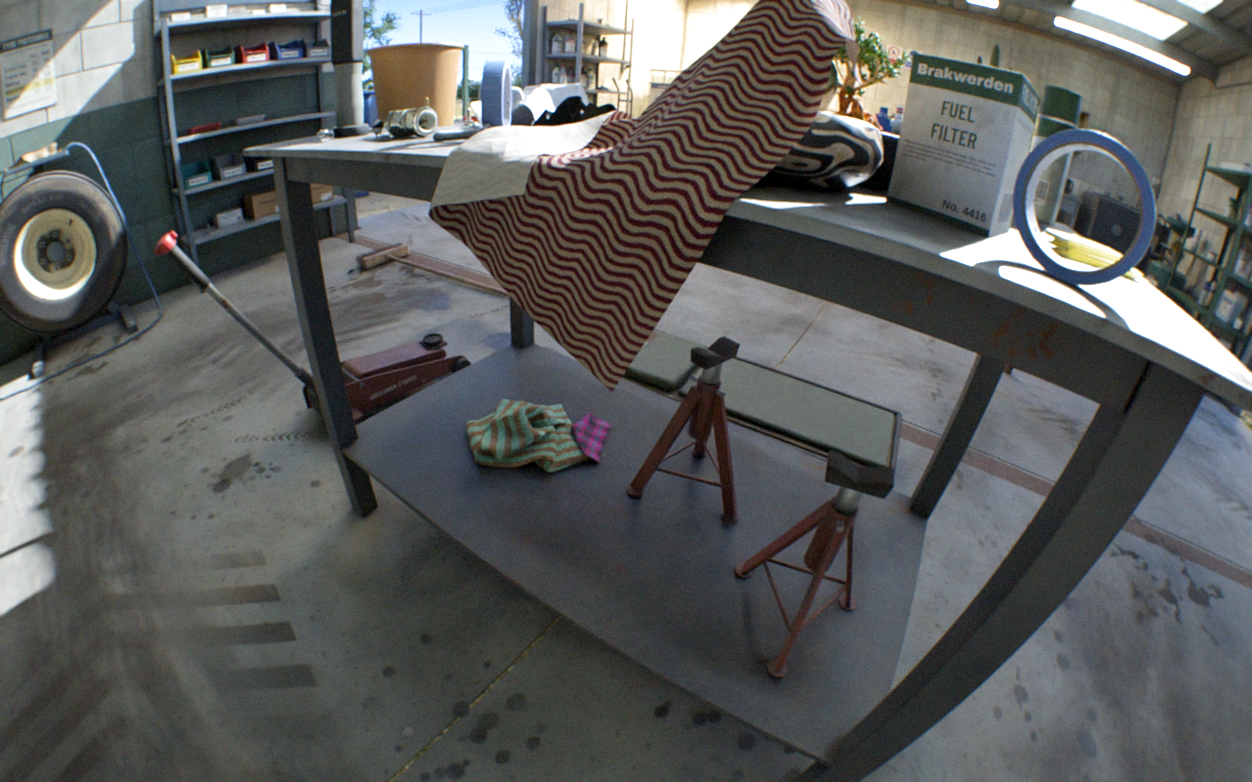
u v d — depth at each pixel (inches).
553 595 29.54
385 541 41.90
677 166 12.27
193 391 58.75
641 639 27.19
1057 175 19.87
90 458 44.26
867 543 33.76
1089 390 9.16
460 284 94.94
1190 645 27.21
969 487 51.34
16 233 48.17
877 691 23.68
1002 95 10.45
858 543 33.78
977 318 10.49
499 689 31.42
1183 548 38.77
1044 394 72.52
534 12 156.01
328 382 36.65
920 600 38.22
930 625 35.84
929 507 35.53
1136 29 91.95
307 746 25.31
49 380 57.16
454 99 32.27
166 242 33.34
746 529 34.99
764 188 13.43
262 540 39.76
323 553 39.74
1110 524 9.44
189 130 76.91
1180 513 44.38
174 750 21.92
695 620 28.41
